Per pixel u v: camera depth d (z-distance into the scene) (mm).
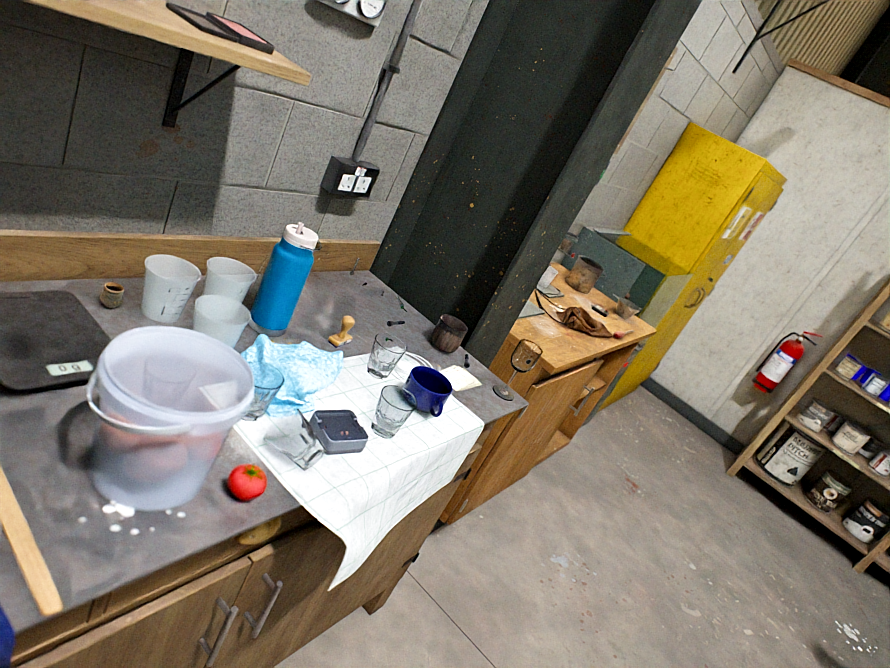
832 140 3997
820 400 3992
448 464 1416
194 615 1000
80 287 1216
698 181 3381
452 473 1494
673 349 4705
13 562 723
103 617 854
